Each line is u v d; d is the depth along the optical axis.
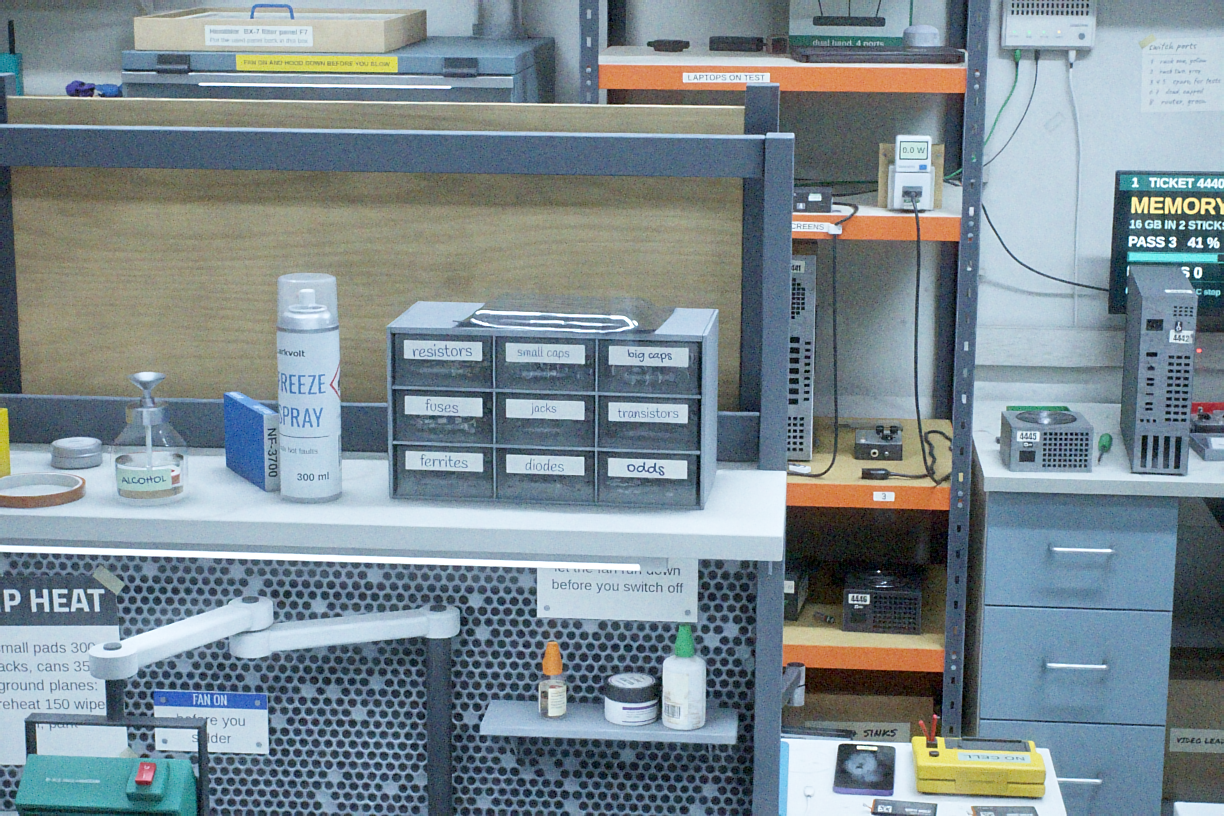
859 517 4.964
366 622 2.089
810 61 4.225
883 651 4.371
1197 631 4.949
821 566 4.895
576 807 2.180
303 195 2.118
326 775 2.196
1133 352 4.304
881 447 4.490
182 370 2.164
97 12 4.881
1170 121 4.727
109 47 4.894
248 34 4.214
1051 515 4.241
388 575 2.148
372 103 2.094
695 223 2.091
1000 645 4.303
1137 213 4.590
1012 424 4.242
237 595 2.165
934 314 4.855
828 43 4.585
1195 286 4.610
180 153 2.062
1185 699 4.694
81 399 2.134
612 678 2.113
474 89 4.728
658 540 1.854
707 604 2.125
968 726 4.596
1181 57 4.697
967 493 4.288
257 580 2.160
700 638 2.133
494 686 2.161
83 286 2.155
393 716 2.177
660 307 1.995
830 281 4.861
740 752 2.153
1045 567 4.263
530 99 4.402
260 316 2.146
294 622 2.085
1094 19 4.669
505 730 2.093
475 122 2.089
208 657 2.181
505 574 2.137
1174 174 4.568
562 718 2.113
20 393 2.182
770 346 2.037
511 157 2.036
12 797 2.230
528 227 2.105
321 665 2.173
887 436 4.495
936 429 4.769
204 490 1.978
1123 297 4.628
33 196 2.141
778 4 4.748
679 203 2.088
